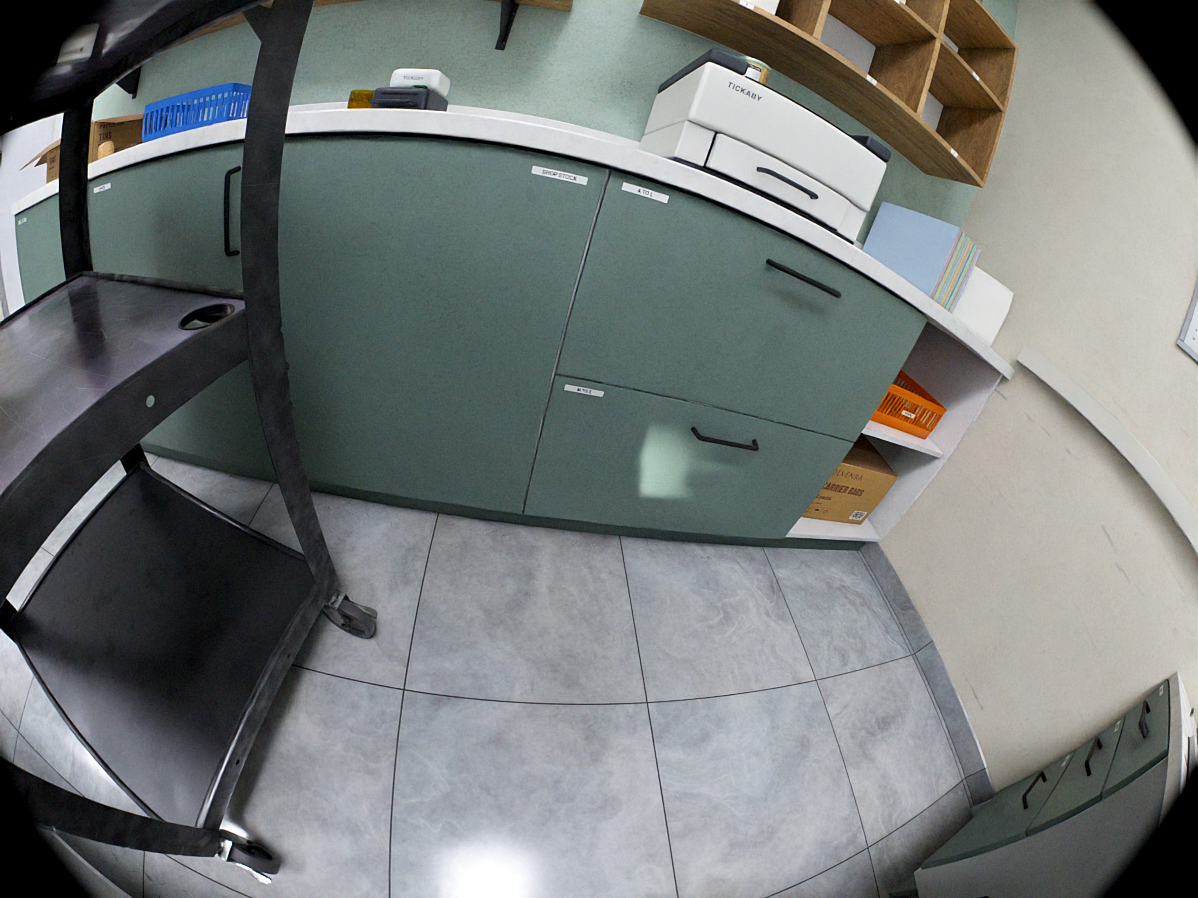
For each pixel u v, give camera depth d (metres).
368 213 0.511
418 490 0.886
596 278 0.632
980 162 0.603
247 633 0.452
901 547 1.192
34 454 0.089
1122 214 0.295
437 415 0.767
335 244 0.530
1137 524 0.357
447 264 0.588
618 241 0.594
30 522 0.076
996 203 0.768
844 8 0.477
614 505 0.971
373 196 0.495
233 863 0.217
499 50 0.643
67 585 0.281
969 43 0.426
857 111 0.696
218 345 0.260
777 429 0.869
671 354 0.733
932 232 0.730
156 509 0.511
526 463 0.865
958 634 0.871
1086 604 0.469
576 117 0.785
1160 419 0.299
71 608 0.264
